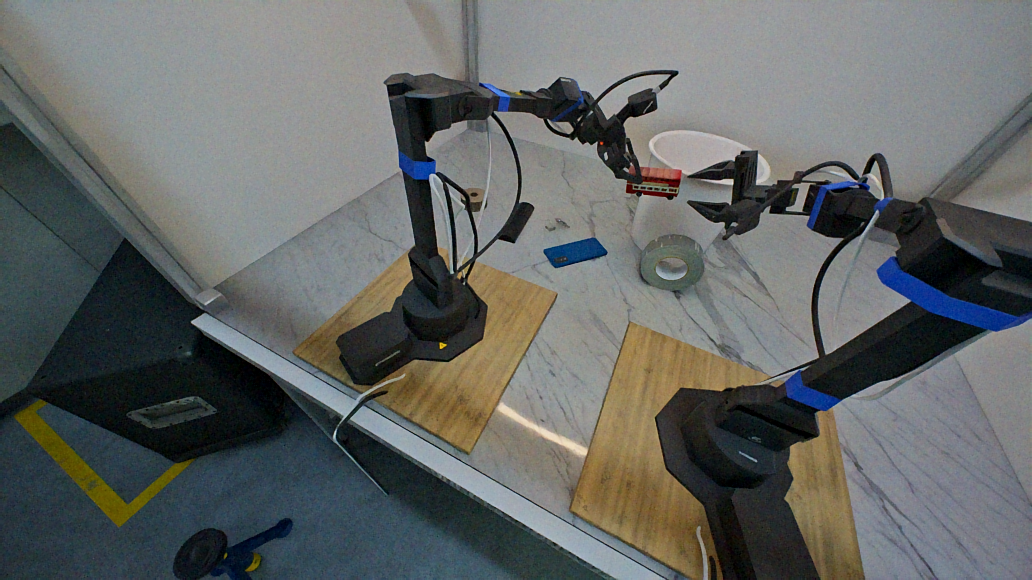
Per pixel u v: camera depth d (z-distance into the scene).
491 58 1.258
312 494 1.256
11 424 1.350
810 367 0.386
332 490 1.269
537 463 0.547
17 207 1.214
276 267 0.813
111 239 1.469
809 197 0.537
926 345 0.291
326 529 1.186
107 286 1.049
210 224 0.707
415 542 1.178
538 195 1.116
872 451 0.594
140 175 0.583
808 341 0.759
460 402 0.593
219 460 1.313
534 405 0.615
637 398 0.620
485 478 0.530
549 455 0.557
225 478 1.273
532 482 0.527
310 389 0.611
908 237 0.287
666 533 0.478
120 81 0.523
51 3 0.443
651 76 1.075
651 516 0.492
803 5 0.839
